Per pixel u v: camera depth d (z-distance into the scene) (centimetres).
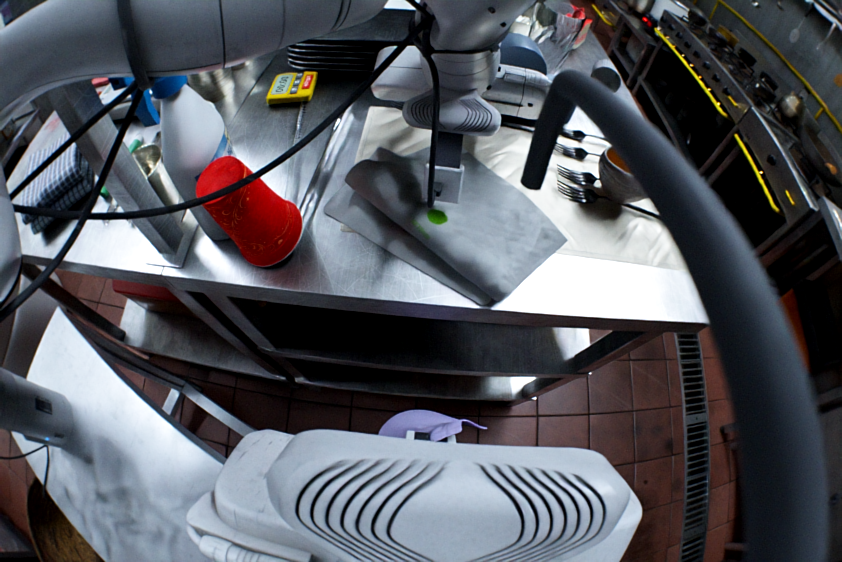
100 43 7.0
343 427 106.8
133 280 36.5
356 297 36.0
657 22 176.2
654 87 200.0
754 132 105.0
